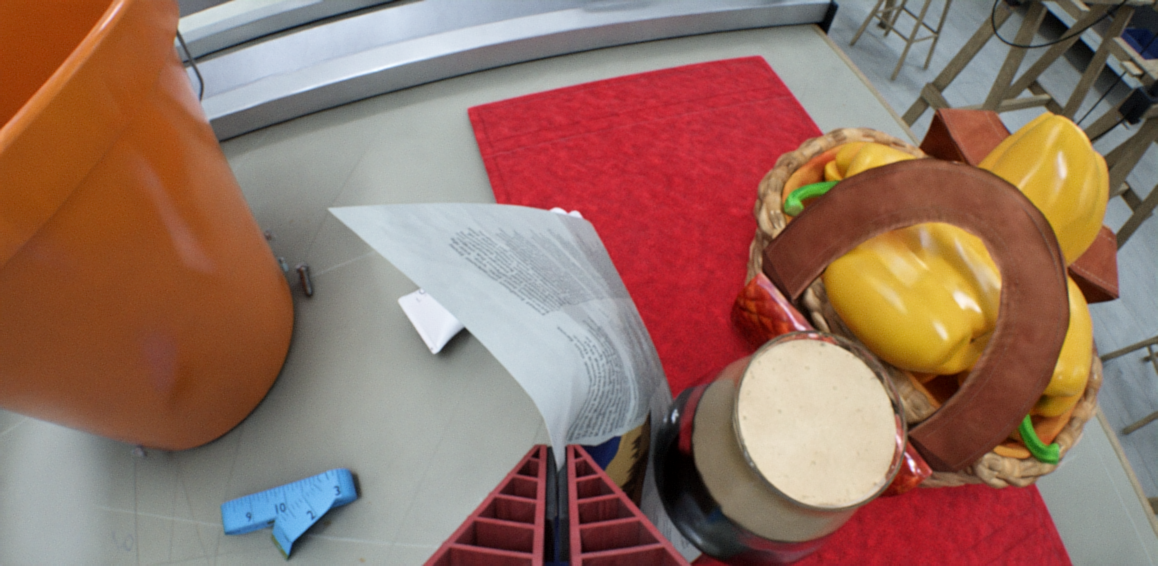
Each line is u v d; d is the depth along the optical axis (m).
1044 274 0.174
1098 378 0.267
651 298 0.409
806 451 0.167
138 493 0.333
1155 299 1.446
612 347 0.169
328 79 0.495
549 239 0.229
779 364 0.183
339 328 0.401
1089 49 2.250
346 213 0.138
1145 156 1.829
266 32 0.586
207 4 0.484
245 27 0.569
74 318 0.190
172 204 0.224
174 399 0.281
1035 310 0.183
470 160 0.482
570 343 0.142
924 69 1.997
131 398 0.252
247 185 0.473
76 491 0.330
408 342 0.396
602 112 0.507
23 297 0.163
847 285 0.261
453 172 0.476
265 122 0.504
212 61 0.503
